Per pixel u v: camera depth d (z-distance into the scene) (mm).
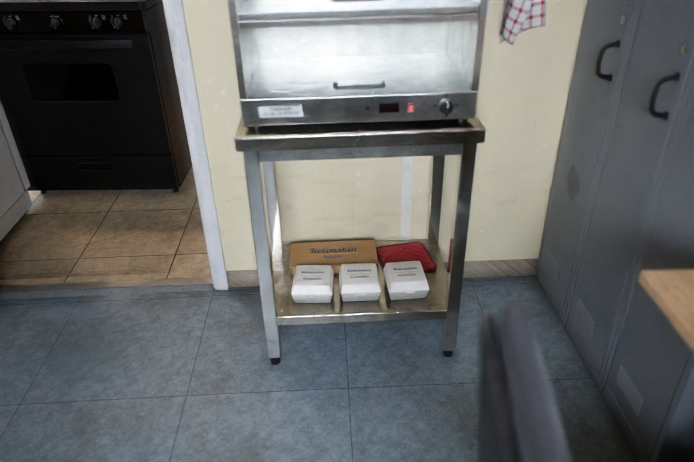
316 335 2029
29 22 2481
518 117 1952
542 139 1997
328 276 1863
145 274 2365
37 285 2314
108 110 2668
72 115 2684
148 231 2652
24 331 2086
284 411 1746
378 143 1496
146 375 1887
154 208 2834
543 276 2183
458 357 1923
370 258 1998
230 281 2262
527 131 1980
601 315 1725
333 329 2053
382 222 2147
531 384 620
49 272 2393
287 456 1612
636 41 1481
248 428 1697
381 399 1777
